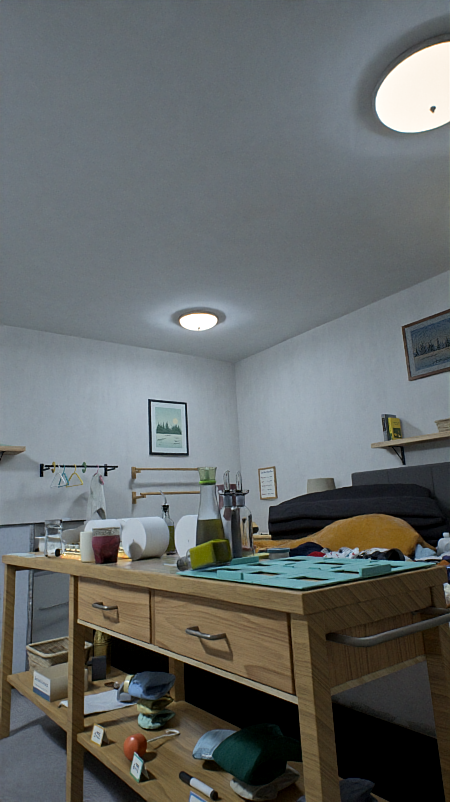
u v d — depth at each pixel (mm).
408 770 1157
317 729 805
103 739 1511
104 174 2379
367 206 2749
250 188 2539
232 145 2236
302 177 2478
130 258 3158
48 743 2093
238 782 1199
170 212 2702
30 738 2152
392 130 2204
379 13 1684
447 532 3029
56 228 2795
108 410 4501
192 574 1115
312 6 1647
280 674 887
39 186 2441
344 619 897
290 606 853
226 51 1785
